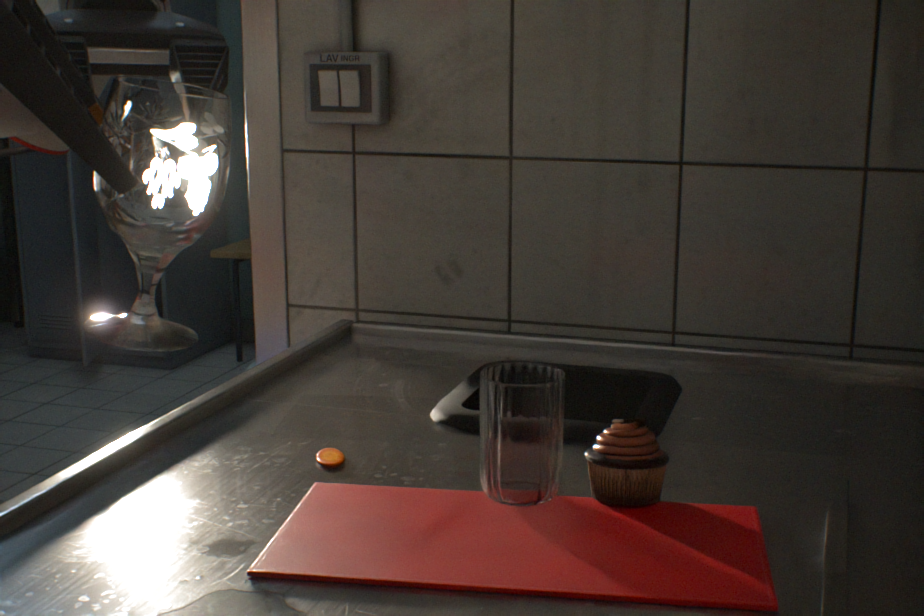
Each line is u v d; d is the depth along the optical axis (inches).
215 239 188.64
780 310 53.49
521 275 56.64
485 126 55.50
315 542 33.57
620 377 49.93
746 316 53.99
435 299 58.24
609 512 35.77
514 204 55.95
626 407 50.12
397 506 36.18
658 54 52.48
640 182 54.02
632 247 54.80
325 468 39.84
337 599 30.51
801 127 51.45
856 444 42.38
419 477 39.05
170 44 31.83
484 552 32.95
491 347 55.61
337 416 45.34
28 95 22.21
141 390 168.78
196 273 183.79
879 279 51.94
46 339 184.00
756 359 52.63
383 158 57.31
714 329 54.54
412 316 58.82
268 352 61.39
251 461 40.48
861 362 51.38
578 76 53.73
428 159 56.66
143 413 158.47
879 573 32.11
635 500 35.96
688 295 54.54
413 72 55.92
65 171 176.14
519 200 55.84
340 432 43.50
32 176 178.00
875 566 32.53
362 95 55.41
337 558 32.54
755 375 51.09
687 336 55.02
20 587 31.12
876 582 31.57
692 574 31.63
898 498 37.38
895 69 49.83
